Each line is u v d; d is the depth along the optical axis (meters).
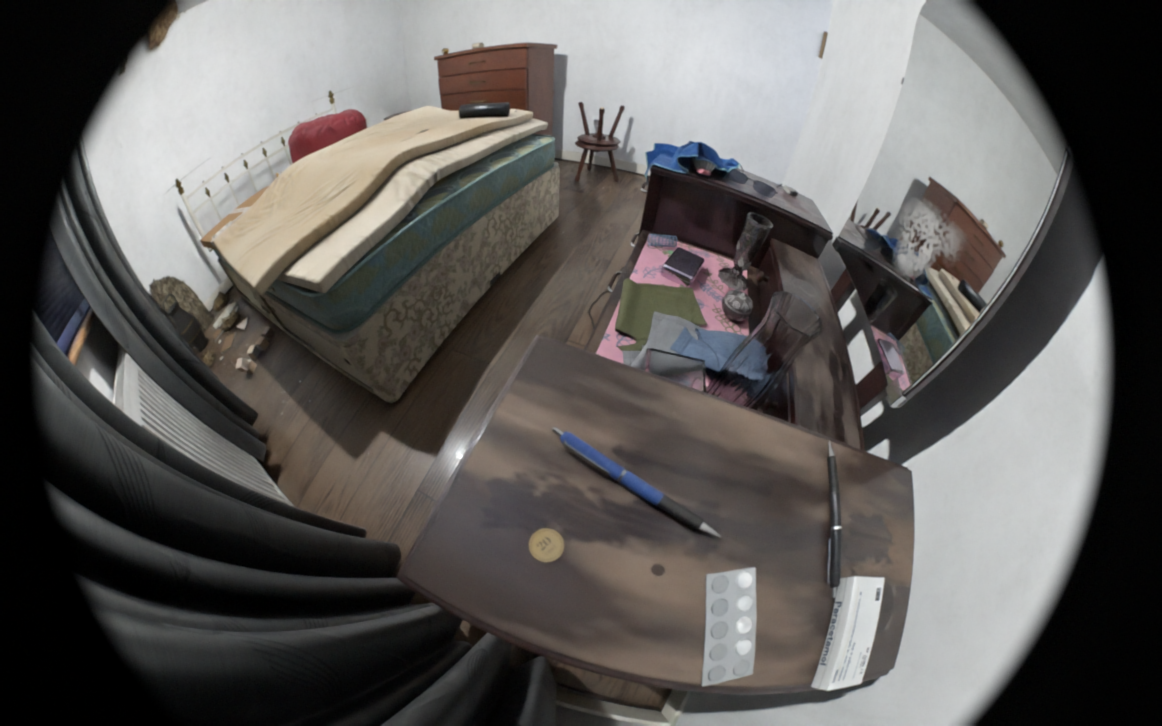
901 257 0.253
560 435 0.218
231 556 0.172
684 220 0.667
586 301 1.321
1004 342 0.113
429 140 0.837
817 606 0.139
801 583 0.153
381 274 0.719
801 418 0.324
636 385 0.253
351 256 0.608
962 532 0.116
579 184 2.091
